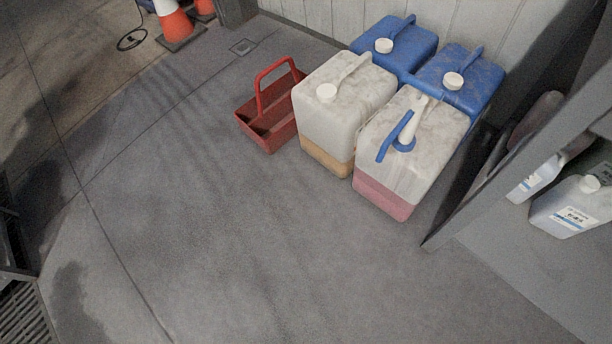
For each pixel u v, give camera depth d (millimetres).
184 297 922
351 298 863
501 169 435
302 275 916
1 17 2694
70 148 1345
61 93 1612
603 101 241
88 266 1013
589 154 628
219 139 1222
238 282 929
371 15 1103
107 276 985
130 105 1422
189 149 1218
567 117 283
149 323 888
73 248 1059
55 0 2560
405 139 666
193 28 1640
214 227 1033
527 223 700
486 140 1062
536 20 657
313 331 830
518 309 764
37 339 888
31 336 895
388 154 713
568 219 587
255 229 1011
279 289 903
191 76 1455
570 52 591
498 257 673
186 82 1437
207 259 978
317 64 1370
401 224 954
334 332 821
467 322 775
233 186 1104
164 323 885
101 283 974
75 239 1079
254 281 925
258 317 868
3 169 1363
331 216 999
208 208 1072
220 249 990
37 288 989
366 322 823
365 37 932
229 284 929
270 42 1503
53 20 2275
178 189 1129
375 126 750
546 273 630
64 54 1871
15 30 2370
